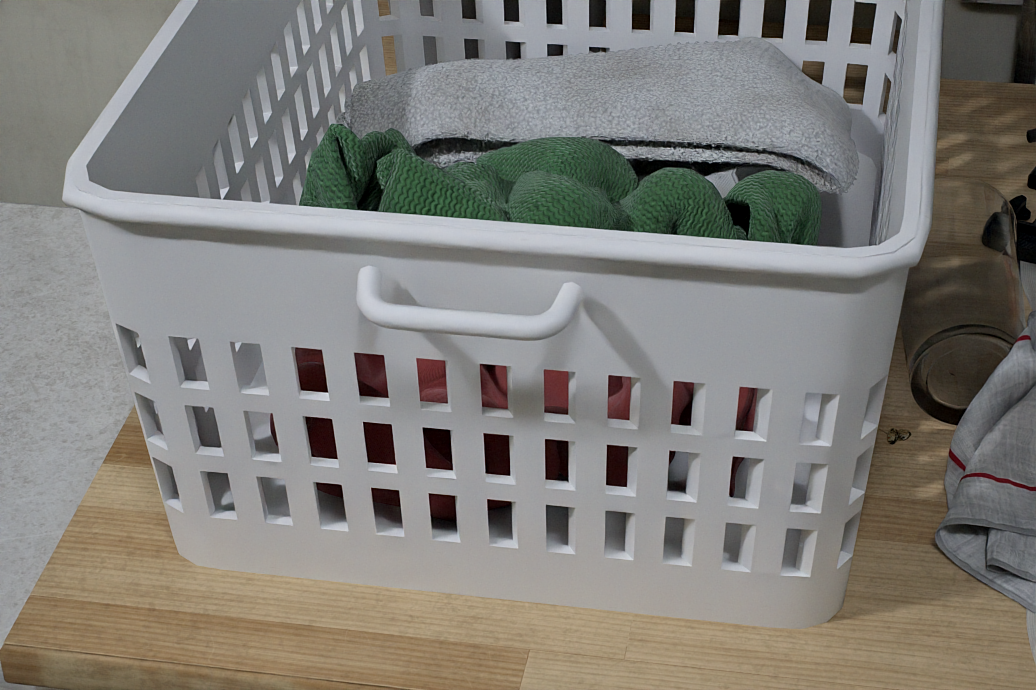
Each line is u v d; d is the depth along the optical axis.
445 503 1.233
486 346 1.108
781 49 1.578
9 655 1.199
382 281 1.094
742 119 1.398
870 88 1.575
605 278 1.068
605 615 1.206
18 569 1.479
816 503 1.138
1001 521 1.243
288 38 1.449
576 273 1.069
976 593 1.215
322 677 1.171
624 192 1.320
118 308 1.143
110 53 1.929
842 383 1.083
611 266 1.063
